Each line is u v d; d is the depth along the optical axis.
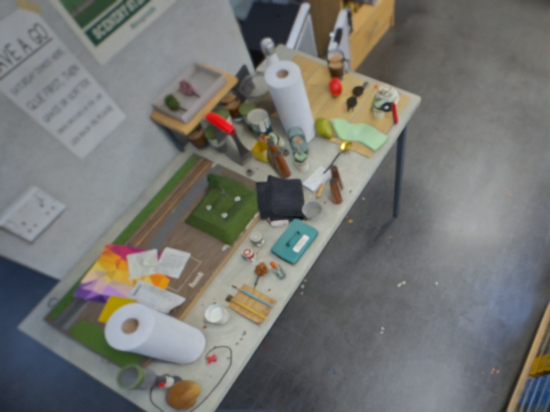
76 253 1.069
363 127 1.250
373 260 1.967
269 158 1.204
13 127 0.805
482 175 2.166
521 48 2.561
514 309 1.859
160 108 1.049
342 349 1.790
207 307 1.023
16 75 0.769
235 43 1.237
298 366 1.761
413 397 1.704
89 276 1.021
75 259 1.075
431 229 2.034
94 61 0.887
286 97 1.045
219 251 1.060
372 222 2.053
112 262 1.040
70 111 0.888
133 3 0.904
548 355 1.495
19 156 0.839
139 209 1.143
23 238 0.925
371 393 1.713
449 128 2.300
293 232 1.079
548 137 2.267
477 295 1.888
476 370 1.748
